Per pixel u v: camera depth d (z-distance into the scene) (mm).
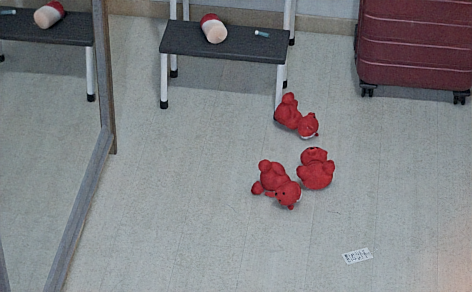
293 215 3292
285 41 3577
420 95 3762
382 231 3246
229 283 3075
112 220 3260
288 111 3537
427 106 3716
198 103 3702
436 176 3440
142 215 3279
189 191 3365
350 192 3375
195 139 3556
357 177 3429
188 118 3639
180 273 3100
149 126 3603
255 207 3316
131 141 3543
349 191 3379
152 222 3257
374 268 3129
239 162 3474
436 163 3488
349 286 3073
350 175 3436
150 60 3888
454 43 3509
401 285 3079
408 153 3523
